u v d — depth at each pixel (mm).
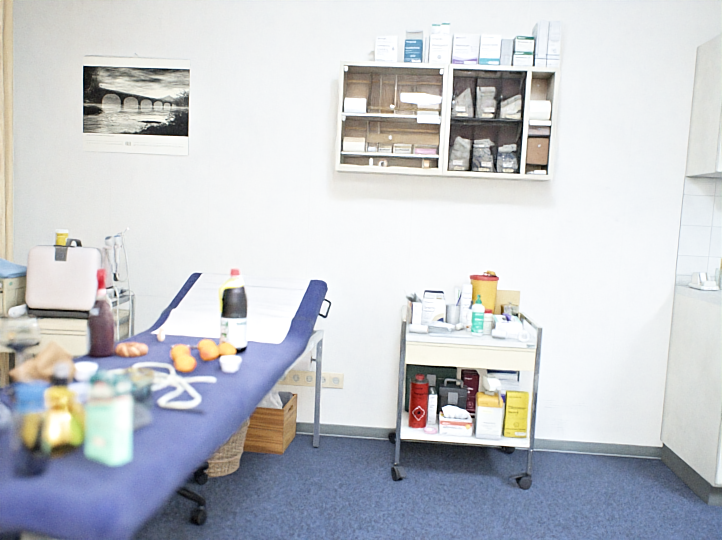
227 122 3186
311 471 2825
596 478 2896
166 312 2764
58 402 1263
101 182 3260
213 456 2689
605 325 3146
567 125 3071
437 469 2914
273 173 3193
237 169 3204
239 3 3128
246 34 3139
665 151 3050
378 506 2517
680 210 3070
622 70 3029
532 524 2427
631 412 3176
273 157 3186
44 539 1726
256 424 3004
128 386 1267
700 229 3064
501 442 2733
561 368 3181
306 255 3220
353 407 3275
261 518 2374
